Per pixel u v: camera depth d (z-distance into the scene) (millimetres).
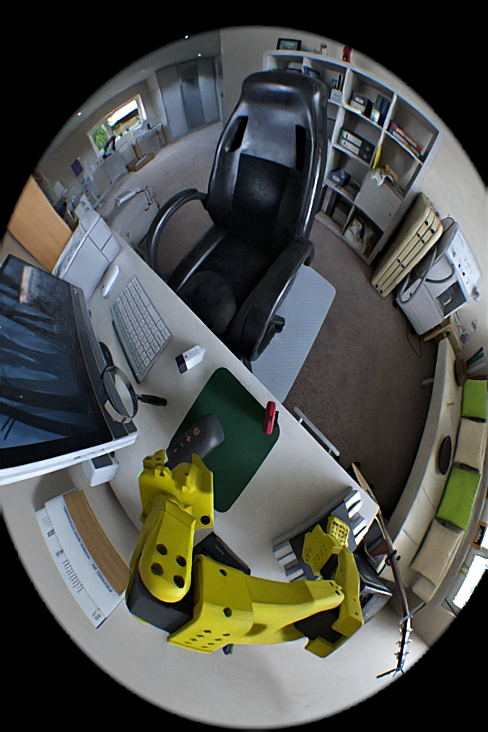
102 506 247
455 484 438
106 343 371
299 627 59
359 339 1129
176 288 636
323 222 1305
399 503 702
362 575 378
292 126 230
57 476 147
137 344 353
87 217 274
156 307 382
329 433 1030
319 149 247
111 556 144
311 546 207
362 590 300
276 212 484
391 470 966
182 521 70
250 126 276
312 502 311
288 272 368
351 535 252
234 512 310
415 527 543
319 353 1111
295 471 323
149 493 98
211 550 278
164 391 349
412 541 525
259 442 329
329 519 254
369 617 247
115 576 118
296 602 56
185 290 624
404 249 707
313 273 1211
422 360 1107
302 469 323
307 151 269
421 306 860
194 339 367
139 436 332
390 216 705
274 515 308
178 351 363
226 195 524
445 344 777
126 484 311
